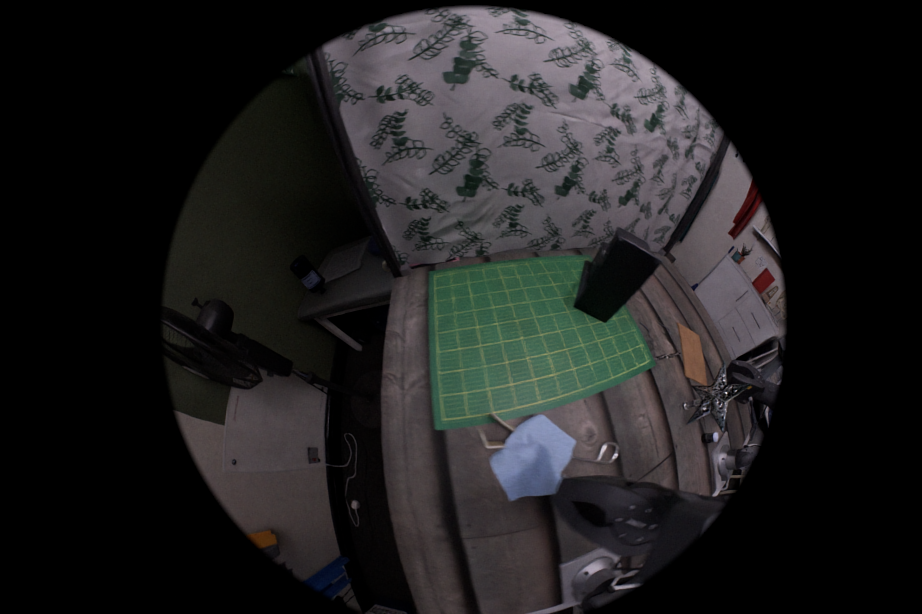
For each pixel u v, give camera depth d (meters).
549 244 0.549
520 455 0.246
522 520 0.193
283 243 0.621
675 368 0.301
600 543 0.053
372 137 0.221
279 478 0.315
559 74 0.120
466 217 0.443
